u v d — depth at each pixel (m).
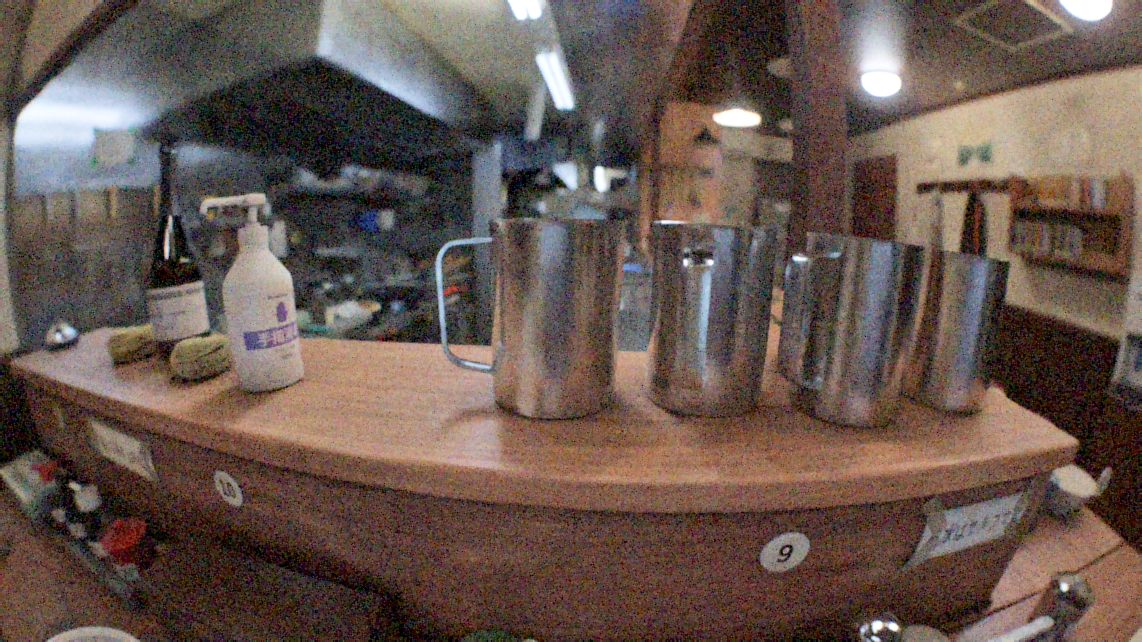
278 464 0.294
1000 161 1.705
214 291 1.724
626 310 1.249
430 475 0.277
